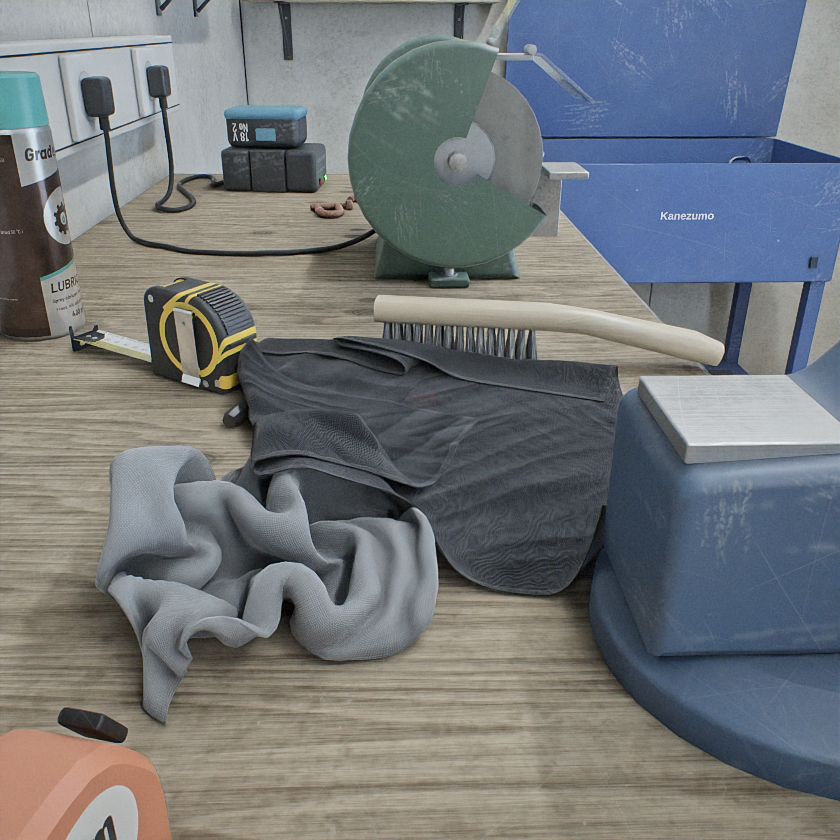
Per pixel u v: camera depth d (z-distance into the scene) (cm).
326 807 27.4
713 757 29.4
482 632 35.3
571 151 225.2
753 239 192.2
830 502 27.5
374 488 41.3
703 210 188.9
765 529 27.9
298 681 32.6
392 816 27.1
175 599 32.0
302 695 31.9
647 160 227.0
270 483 38.7
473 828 26.7
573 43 212.4
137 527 34.2
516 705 31.5
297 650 34.2
